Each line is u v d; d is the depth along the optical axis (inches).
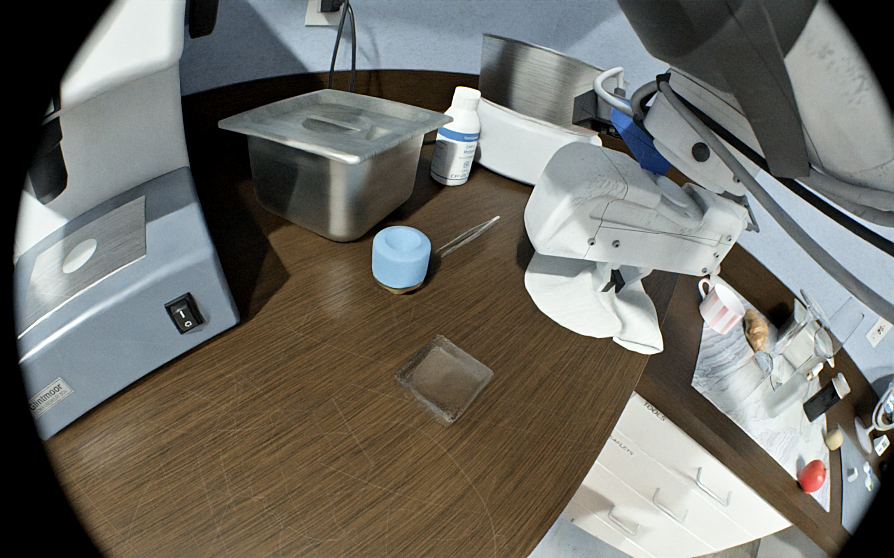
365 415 6.79
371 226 10.97
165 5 2.10
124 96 4.34
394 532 5.03
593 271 11.41
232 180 12.36
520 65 13.66
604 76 9.75
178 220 5.69
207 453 4.83
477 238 12.90
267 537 4.13
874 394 14.89
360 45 17.73
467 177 16.09
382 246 8.43
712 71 2.32
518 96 14.90
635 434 18.74
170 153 6.89
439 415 7.25
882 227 12.47
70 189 3.97
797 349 18.96
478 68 27.31
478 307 10.14
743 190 5.82
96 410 3.85
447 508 5.66
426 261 8.93
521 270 12.04
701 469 15.45
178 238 5.30
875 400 14.68
